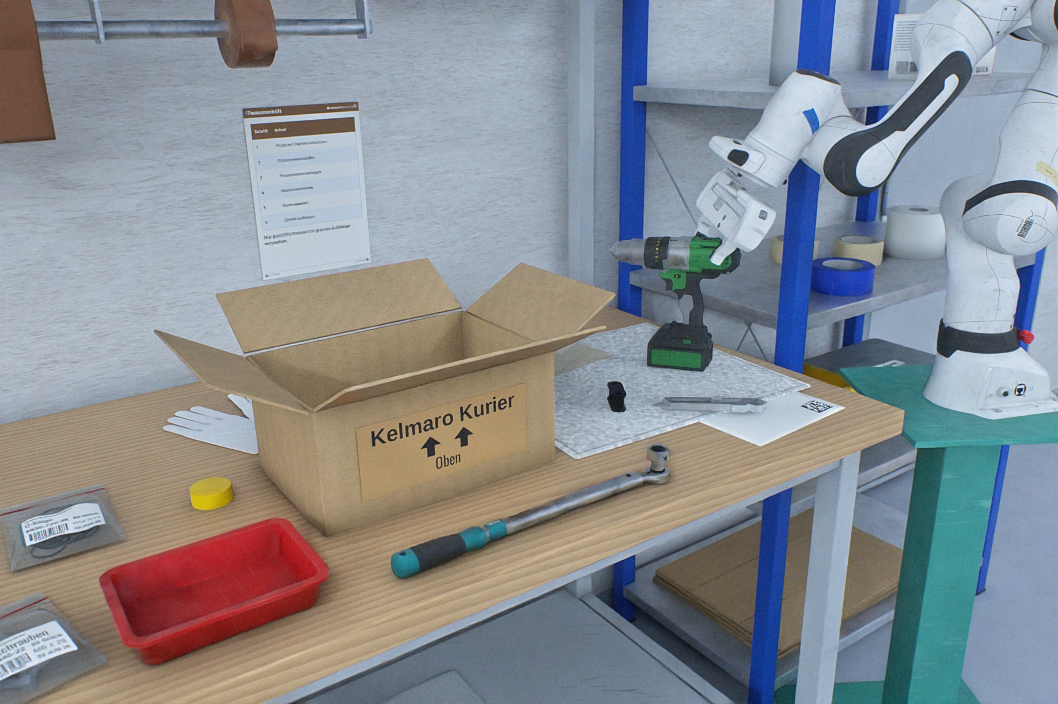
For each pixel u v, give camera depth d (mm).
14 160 1318
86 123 1359
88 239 1403
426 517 1081
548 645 1942
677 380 1479
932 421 1498
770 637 1866
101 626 891
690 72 2024
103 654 850
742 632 2053
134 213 1432
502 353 983
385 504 1074
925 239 2014
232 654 846
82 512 1059
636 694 1792
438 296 1352
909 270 1945
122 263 1441
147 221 1446
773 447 1243
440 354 1344
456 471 1122
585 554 1035
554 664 1883
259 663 833
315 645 856
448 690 1806
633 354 1605
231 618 855
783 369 1529
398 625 905
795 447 1241
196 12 1405
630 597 2248
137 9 1357
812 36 1472
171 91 1415
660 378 1489
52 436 1329
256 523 997
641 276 1958
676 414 1347
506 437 1154
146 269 1465
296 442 1053
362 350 1268
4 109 985
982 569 2374
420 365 1330
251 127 1498
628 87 1867
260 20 1132
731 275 1936
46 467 1231
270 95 1504
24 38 977
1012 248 1383
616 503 1103
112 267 1434
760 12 2098
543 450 1200
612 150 1955
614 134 1946
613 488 1106
